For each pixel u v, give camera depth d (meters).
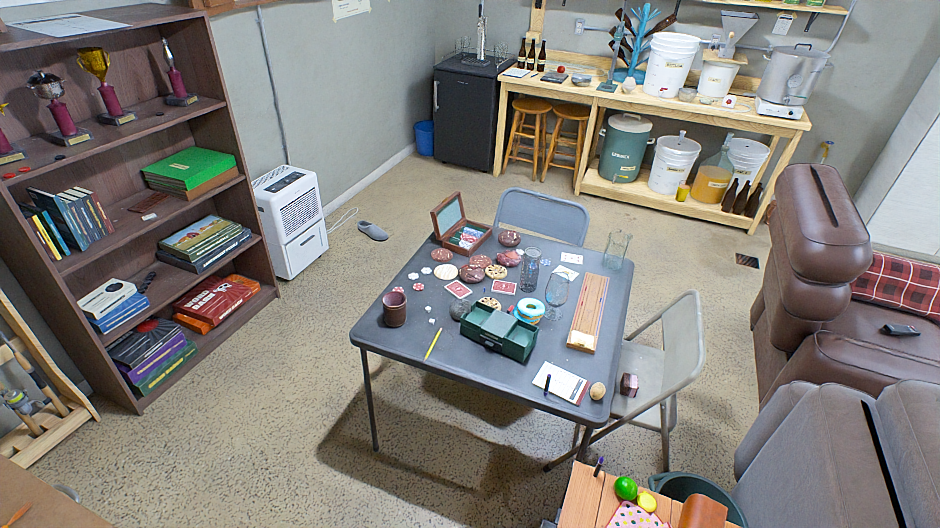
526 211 2.273
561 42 3.874
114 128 1.756
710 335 2.622
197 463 1.913
